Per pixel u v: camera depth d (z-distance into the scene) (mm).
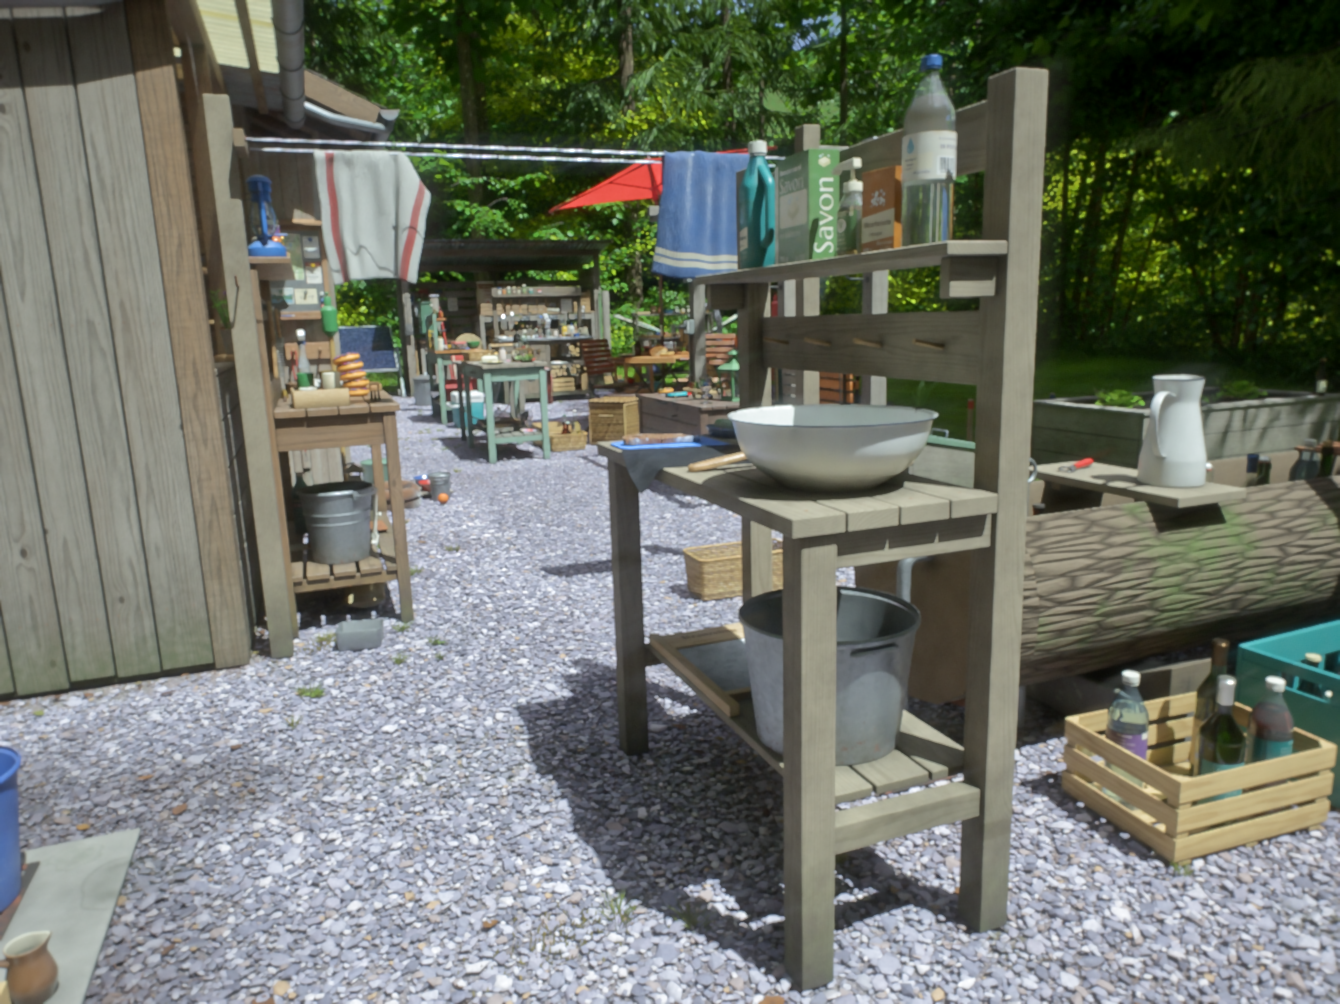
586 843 1878
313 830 1961
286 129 6599
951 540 1408
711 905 1664
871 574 2312
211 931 1641
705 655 2069
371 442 3175
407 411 11603
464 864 1824
